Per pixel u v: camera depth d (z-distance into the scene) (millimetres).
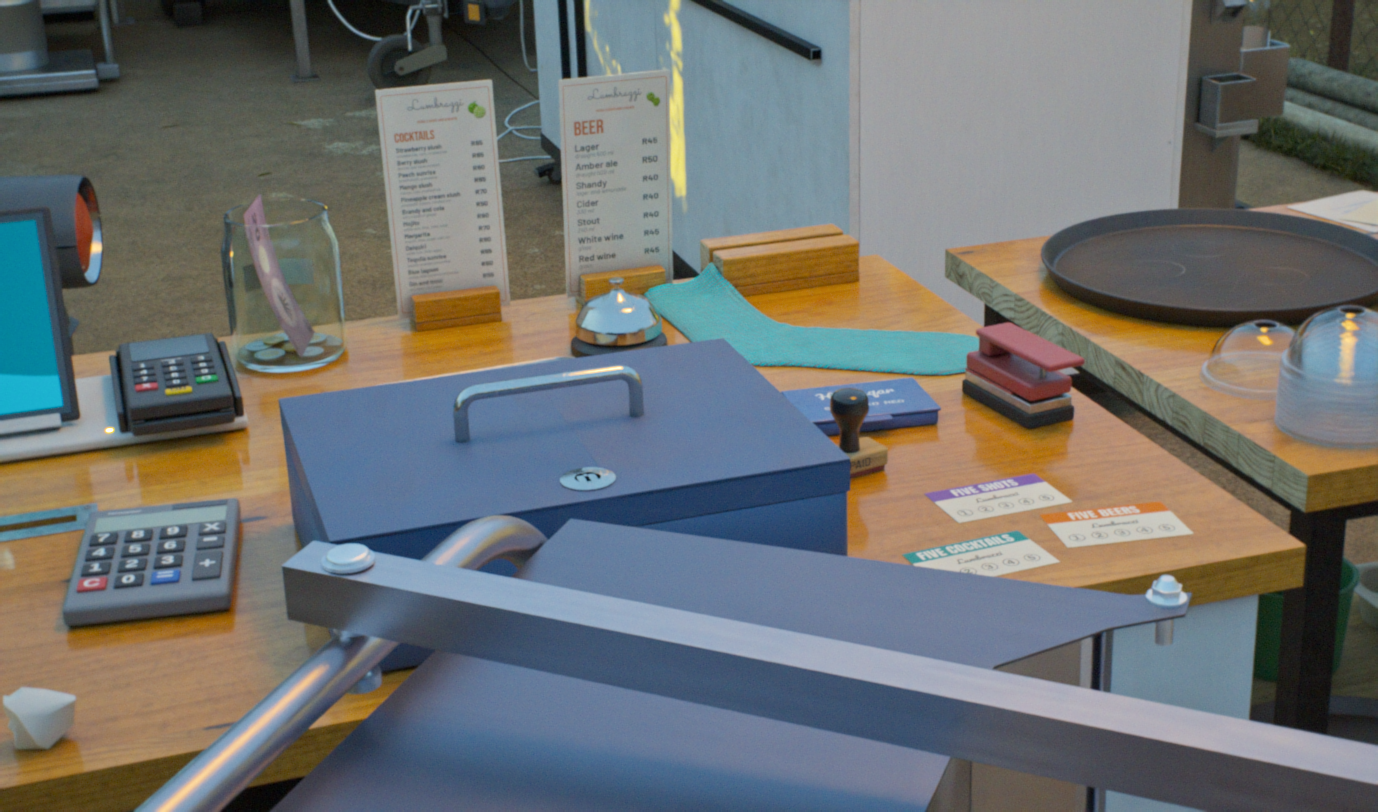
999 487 1423
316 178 5352
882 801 747
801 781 761
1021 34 3219
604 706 819
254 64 6848
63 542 1384
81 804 1105
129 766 1107
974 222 3309
